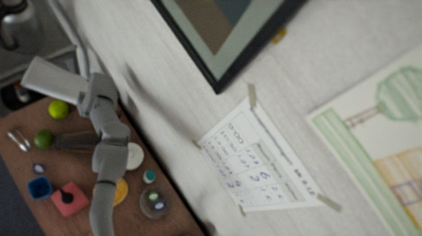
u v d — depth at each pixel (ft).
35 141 2.626
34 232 4.667
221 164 1.924
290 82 1.048
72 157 2.864
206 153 2.038
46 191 2.636
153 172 2.900
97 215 1.389
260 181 1.609
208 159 2.065
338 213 1.198
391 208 0.928
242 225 2.207
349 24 0.753
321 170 1.154
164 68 1.882
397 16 0.636
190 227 3.103
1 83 2.910
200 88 1.625
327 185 1.169
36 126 2.816
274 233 1.817
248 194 1.823
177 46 1.591
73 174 2.809
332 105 0.928
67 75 2.876
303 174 1.260
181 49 1.572
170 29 1.460
